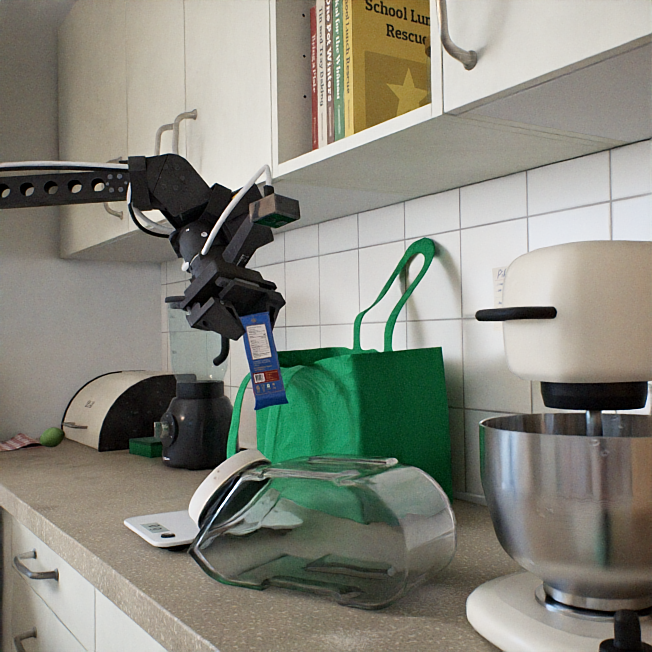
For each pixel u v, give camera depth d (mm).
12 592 1628
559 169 1150
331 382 1211
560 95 830
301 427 1328
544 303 656
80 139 2140
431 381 1221
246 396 2002
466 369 1316
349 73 1135
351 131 1131
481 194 1285
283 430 1373
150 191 958
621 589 634
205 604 813
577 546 620
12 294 2272
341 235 1633
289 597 830
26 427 2282
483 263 1282
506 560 954
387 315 1500
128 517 1222
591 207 1102
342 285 1630
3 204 932
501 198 1248
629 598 652
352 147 1042
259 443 1416
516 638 642
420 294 1417
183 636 756
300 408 1328
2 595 1717
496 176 1241
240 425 2031
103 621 1104
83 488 1474
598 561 616
